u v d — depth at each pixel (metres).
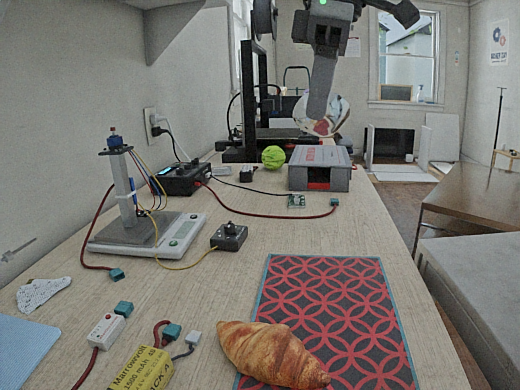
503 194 1.477
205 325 0.329
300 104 0.285
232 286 0.399
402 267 0.416
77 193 0.578
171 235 0.501
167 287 0.397
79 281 0.403
